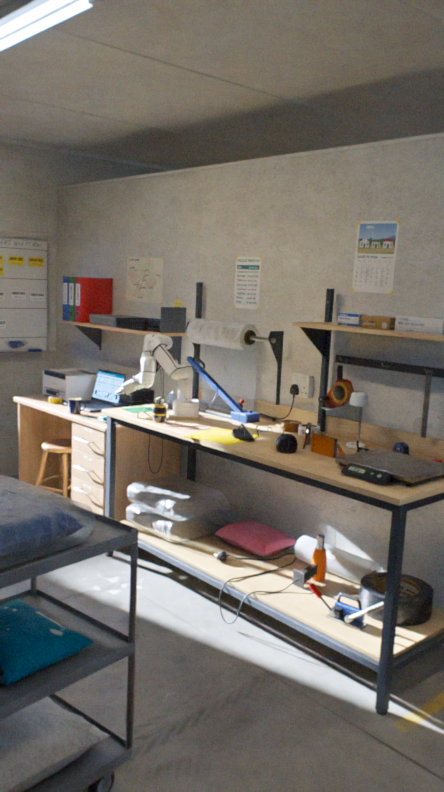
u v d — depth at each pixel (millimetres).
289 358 3873
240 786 2308
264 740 2545
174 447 4535
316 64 3195
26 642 2029
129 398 4564
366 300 3461
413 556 3370
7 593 3618
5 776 1958
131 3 2584
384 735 2605
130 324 4522
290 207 3785
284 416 3885
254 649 3174
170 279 4607
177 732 2568
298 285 3784
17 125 4812
